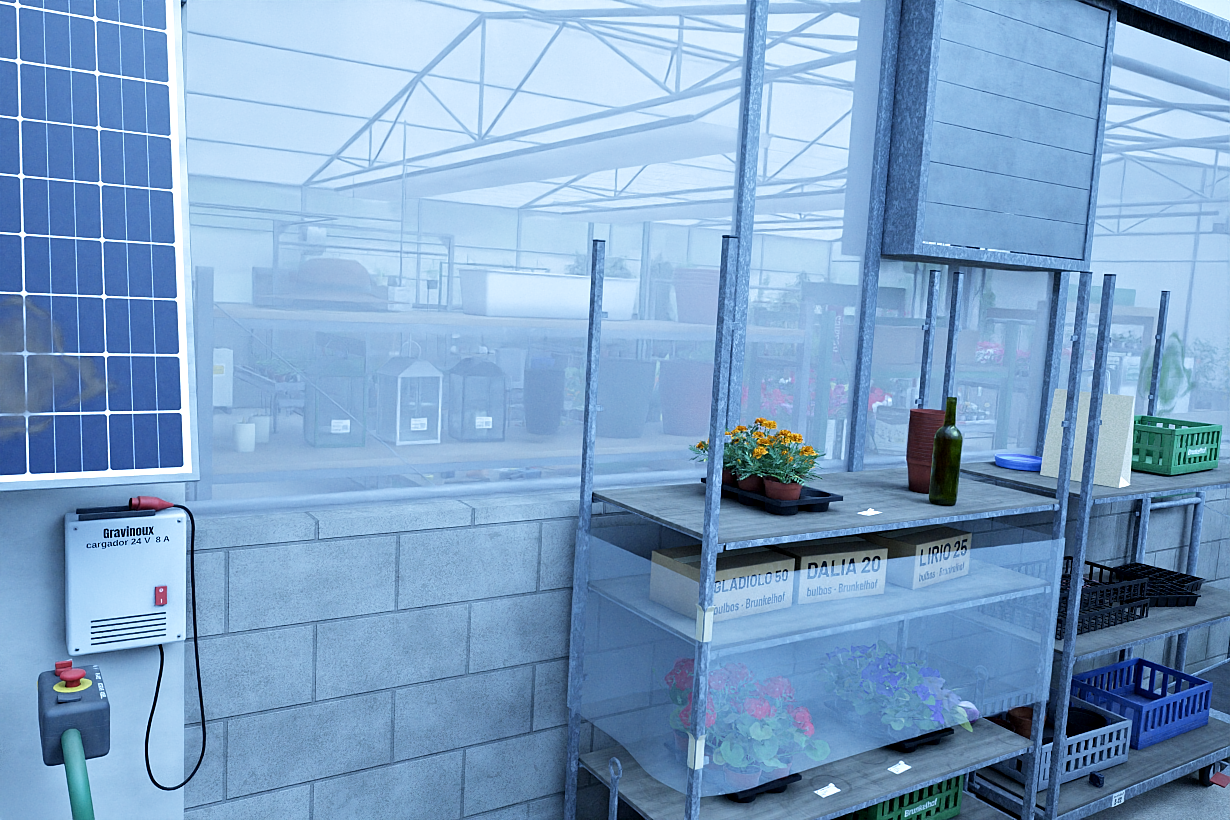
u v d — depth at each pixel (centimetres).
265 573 224.3
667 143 281.3
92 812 152.2
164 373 181.8
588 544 262.8
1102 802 320.5
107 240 179.6
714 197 292.9
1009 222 345.6
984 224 338.3
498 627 259.3
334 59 228.0
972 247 356.9
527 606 263.4
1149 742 359.3
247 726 226.4
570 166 265.0
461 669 254.9
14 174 172.9
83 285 176.5
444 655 251.7
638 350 284.7
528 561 261.8
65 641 203.6
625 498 255.9
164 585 204.3
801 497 249.1
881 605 258.3
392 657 243.9
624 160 274.1
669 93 279.5
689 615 239.6
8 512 195.1
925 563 276.6
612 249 275.6
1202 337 456.1
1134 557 416.1
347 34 228.9
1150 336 432.2
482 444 261.1
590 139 267.3
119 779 212.7
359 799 243.9
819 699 319.1
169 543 203.8
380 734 244.8
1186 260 440.0
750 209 297.6
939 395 359.7
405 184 241.0
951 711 289.4
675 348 292.0
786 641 233.4
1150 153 414.4
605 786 285.4
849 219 324.0
